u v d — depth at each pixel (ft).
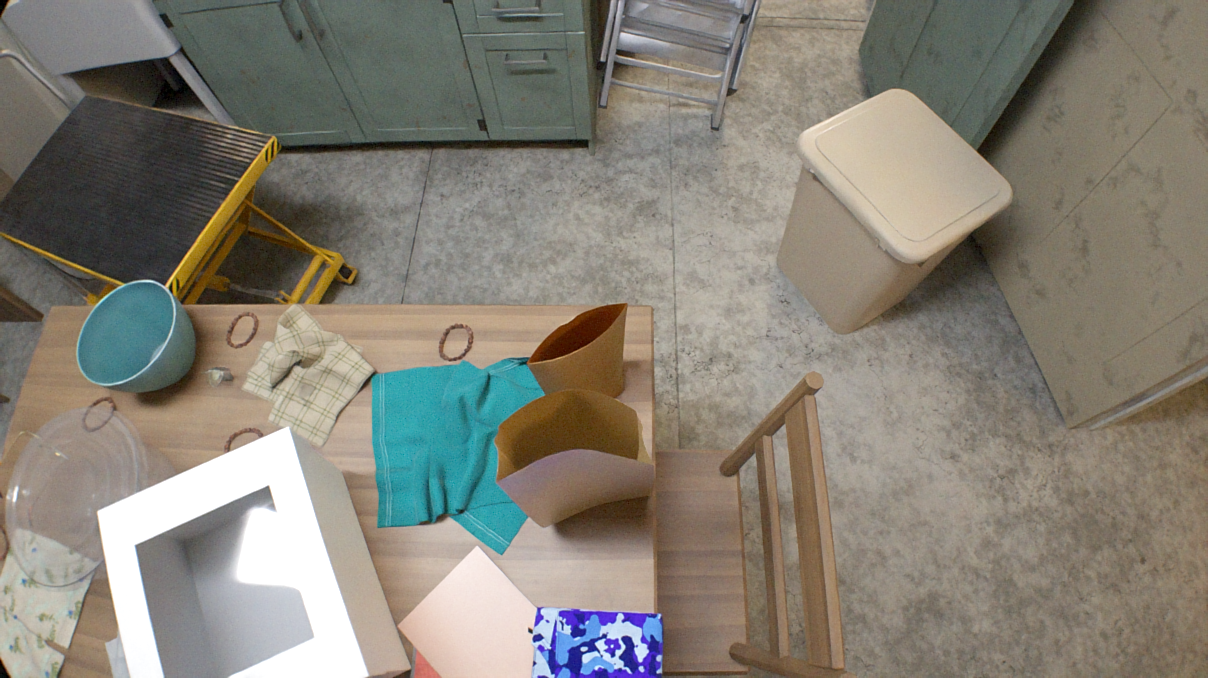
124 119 4.535
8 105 5.516
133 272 3.870
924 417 5.548
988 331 5.929
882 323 5.976
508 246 6.407
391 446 2.944
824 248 5.304
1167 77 3.717
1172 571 4.850
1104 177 4.510
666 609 3.506
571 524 2.793
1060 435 5.446
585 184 6.760
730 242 6.407
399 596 2.655
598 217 6.562
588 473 2.049
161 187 4.193
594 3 6.632
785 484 5.297
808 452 2.525
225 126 4.440
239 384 3.104
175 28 5.116
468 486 2.795
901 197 4.497
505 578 2.671
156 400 3.064
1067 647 4.634
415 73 5.793
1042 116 5.023
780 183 6.746
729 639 3.430
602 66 6.644
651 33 6.624
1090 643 4.635
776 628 2.748
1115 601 4.773
